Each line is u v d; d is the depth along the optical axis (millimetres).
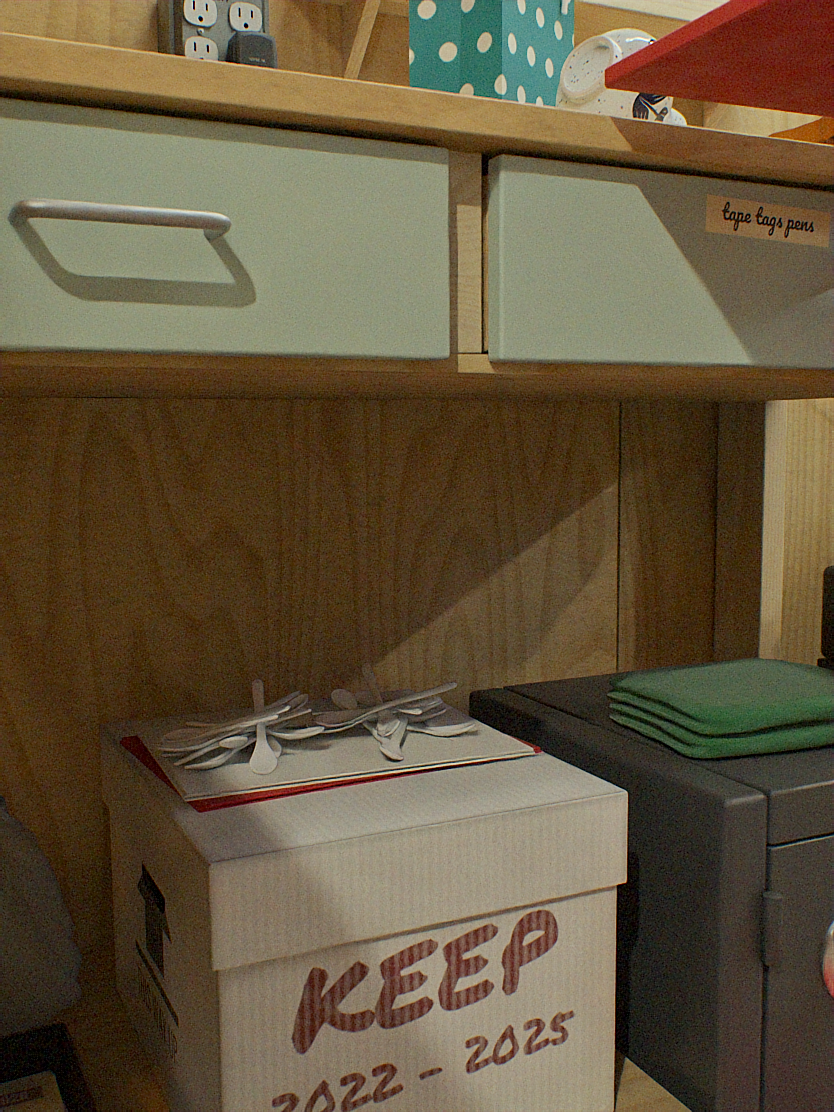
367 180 645
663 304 742
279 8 1204
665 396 1205
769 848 904
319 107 613
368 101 624
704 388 988
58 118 571
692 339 754
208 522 1224
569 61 782
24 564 1146
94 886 1209
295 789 870
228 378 746
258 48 1097
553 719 1127
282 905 760
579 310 714
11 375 688
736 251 763
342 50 1234
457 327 700
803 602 1607
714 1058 907
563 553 1425
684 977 936
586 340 719
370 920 790
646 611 1489
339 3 1221
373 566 1313
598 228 715
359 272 648
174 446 1200
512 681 1410
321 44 1227
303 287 635
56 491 1153
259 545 1252
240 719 955
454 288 696
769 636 1457
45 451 1145
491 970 845
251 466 1239
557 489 1412
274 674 1274
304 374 704
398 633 1336
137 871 981
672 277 743
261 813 830
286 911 762
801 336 795
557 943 869
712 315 760
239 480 1235
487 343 712
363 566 1308
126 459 1180
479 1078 849
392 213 654
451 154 687
